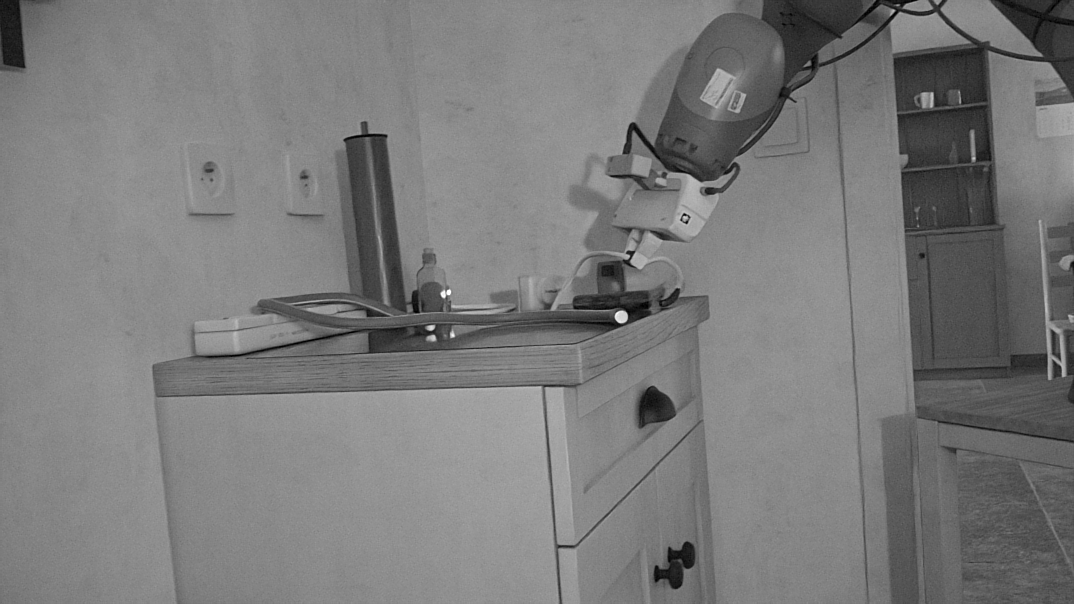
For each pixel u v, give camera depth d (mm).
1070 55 1120
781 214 1510
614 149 1589
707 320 1560
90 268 989
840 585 1522
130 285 1040
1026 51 5918
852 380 1493
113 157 1027
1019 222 6005
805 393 1518
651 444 1203
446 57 1674
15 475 890
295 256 1330
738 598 1577
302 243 1347
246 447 1028
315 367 993
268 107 1291
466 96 1667
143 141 1070
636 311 1253
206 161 1151
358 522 990
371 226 1309
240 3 1245
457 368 940
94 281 993
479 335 1078
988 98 5818
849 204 1464
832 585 1526
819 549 1529
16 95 914
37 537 908
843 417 1502
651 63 1559
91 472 975
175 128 1120
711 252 1550
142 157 1067
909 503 1468
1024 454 1126
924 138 6125
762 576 1562
